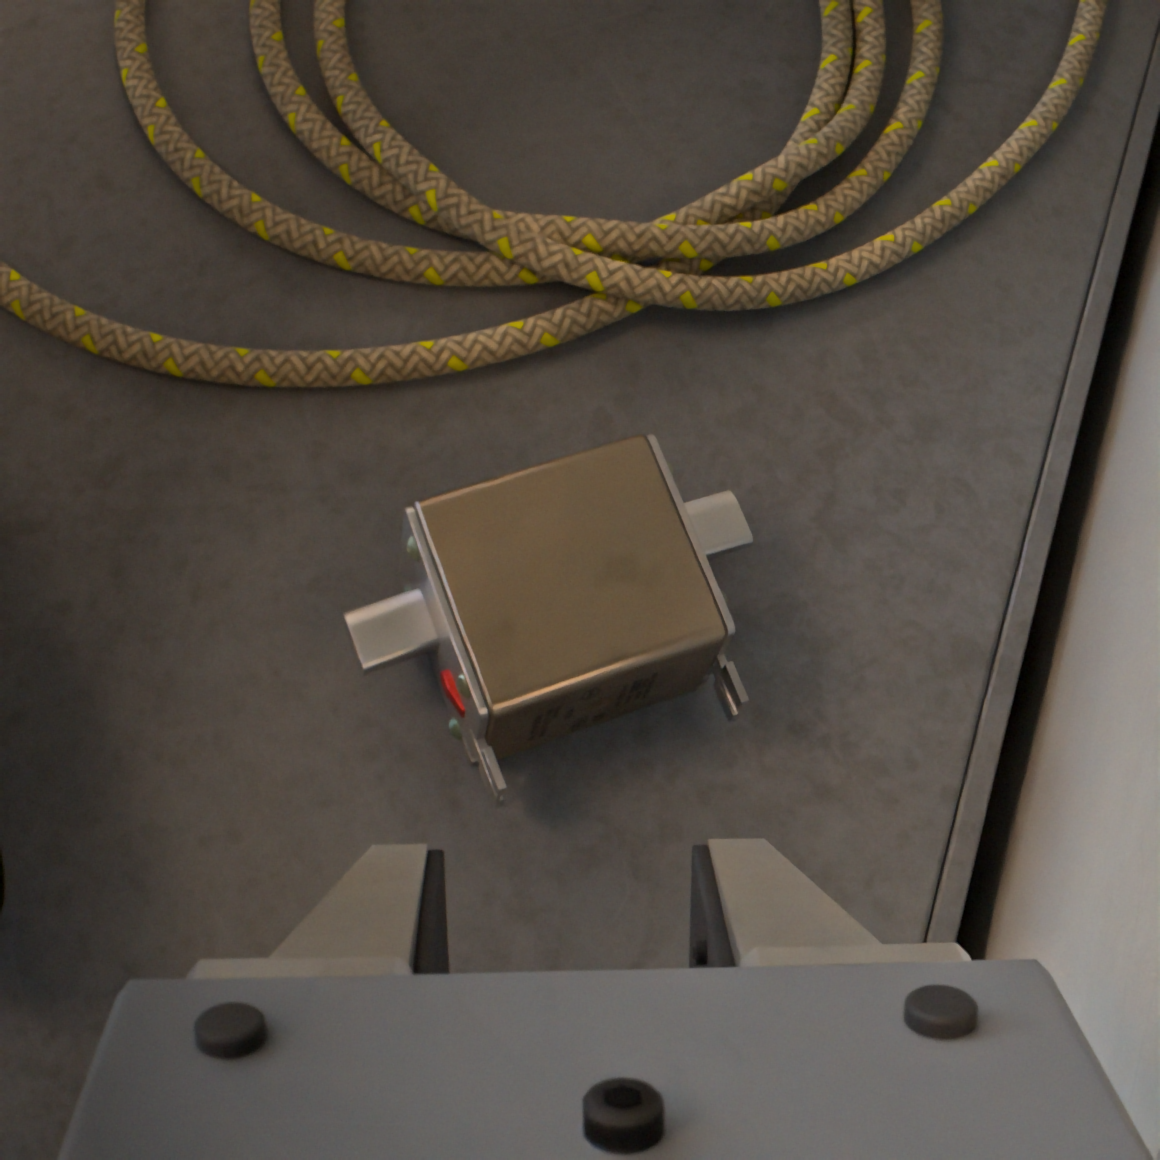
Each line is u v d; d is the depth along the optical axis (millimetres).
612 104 344
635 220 339
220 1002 122
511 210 328
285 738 286
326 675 291
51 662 269
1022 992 141
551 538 285
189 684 280
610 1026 128
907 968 142
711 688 322
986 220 377
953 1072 128
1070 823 318
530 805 302
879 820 330
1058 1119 124
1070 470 405
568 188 335
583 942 301
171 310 292
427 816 294
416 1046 121
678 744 317
